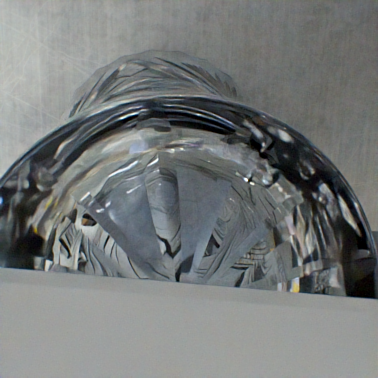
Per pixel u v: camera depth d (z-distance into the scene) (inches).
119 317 2.23
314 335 2.26
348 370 2.06
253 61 9.04
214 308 2.37
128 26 8.78
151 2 8.72
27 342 2.01
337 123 9.37
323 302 2.56
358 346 2.22
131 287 2.49
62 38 8.75
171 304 2.36
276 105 9.23
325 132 9.39
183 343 2.11
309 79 9.17
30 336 2.04
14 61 8.79
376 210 9.77
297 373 2.01
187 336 2.15
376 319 2.43
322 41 9.04
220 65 9.02
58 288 2.38
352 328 2.34
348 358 2.13
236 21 8.88
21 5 8.60
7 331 2.06
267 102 9.21
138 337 2.11
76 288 2.40
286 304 2.47
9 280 2.42
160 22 8.80
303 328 2.30
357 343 2.23
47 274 2.55
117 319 2.21
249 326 2.27
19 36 8.70
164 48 8.90
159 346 2.07
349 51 9.11
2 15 8.62
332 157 9.50
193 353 2.05
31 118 9.01
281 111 9.26
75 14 8.69
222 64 9.02
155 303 2.35
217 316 2.31
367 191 9.68
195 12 8.80
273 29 8.94
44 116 9.01
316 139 9.41
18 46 8.74
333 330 2.31
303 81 9.17
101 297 2.35
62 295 2.33
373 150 9.52
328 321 2.37
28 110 8.97
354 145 9.48
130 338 2.10
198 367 1.98
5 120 8.98
